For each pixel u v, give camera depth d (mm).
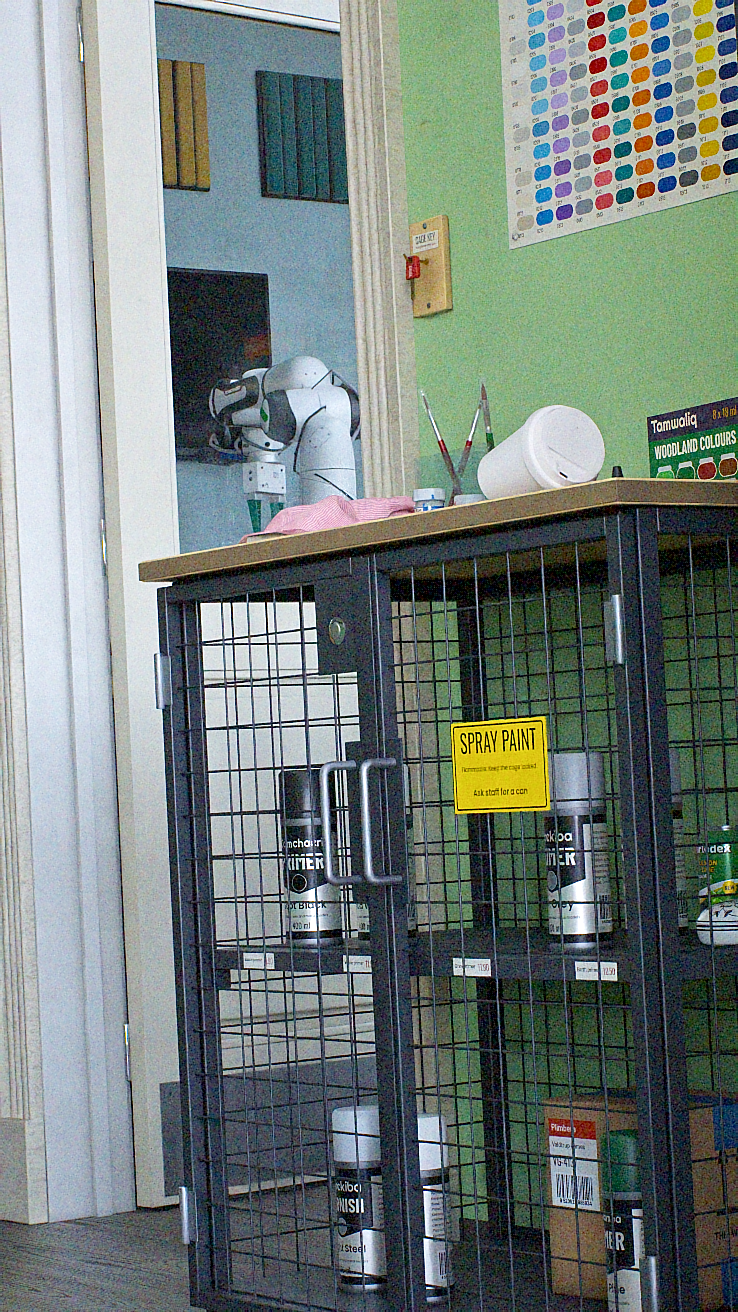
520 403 3668
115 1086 4731
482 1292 3288
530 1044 3668
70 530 4739
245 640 4908
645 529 2808
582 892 3021
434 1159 3231
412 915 3297
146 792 4752
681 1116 2785
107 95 4797
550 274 3617
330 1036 4976
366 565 3116
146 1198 4714
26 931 4665
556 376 3611
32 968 4666
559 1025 3622
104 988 4732
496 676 3714
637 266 3487
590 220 3552
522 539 2909
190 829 3450
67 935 4700
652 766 2794
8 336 4717
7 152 4733
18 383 4716
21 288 4731
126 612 4751
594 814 3031
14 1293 3987
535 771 2904
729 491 2855
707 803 3400
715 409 3156
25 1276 4128
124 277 4794
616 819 3530
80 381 4782
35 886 4673
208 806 3458
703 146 3389
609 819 3541
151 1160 4709
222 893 4847
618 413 3518
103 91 4792
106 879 4747
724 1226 3126
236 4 4990
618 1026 3532
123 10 4830
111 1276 4090
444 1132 3246
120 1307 3834
